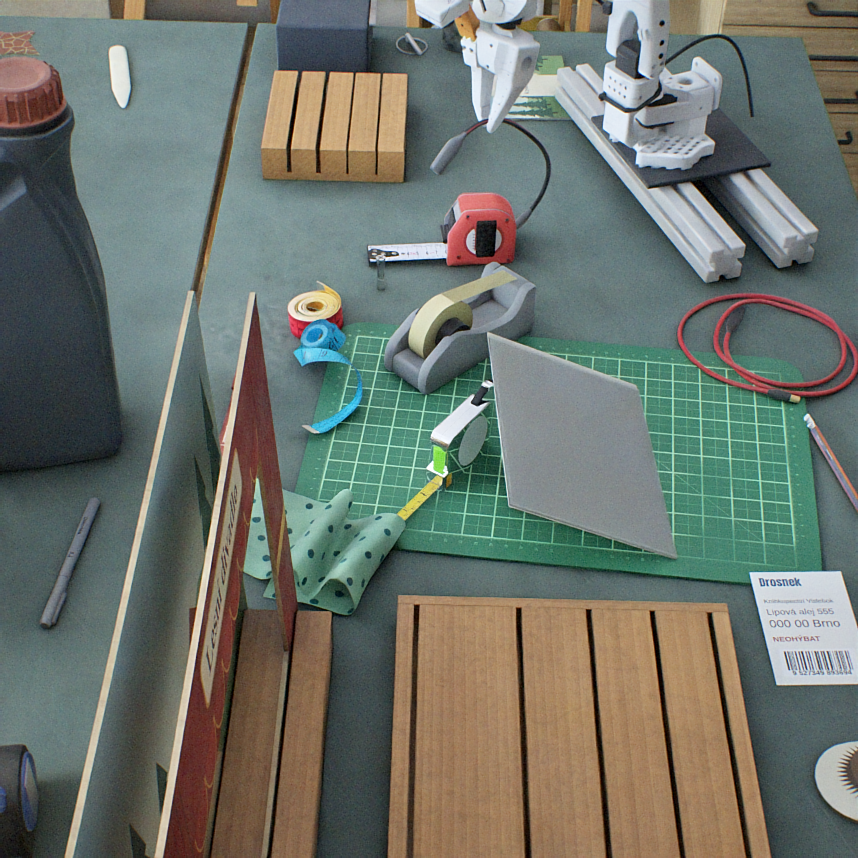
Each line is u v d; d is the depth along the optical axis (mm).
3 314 1234
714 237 1578
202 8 3542
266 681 1135
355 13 1844
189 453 982
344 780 1120
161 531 892
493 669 1164
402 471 1359
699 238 1566
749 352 1500
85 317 1255
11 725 1150
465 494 1339
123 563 1274
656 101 1635
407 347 1453
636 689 1153
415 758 1103
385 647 1214
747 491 1350
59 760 1128
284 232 1633
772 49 1957
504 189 1704
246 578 1265
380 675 1193
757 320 1538
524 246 1624
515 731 1121
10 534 1296
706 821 1068
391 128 1718
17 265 1207
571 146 1774
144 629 844
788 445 1395
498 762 1101
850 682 1197
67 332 1260
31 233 1191
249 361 977
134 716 817
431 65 1907
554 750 1110
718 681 1179
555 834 1058
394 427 1402
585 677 1160
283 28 1821
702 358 1486
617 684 1156
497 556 1285
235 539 910
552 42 1958
